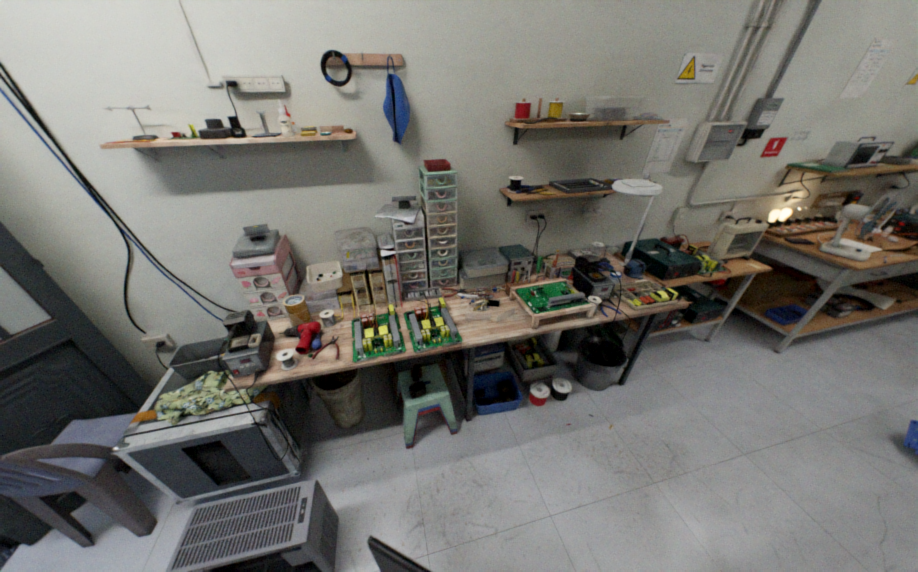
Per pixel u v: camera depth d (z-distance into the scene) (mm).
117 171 1252
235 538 1035
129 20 1035
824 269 1991
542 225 1905
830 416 1841
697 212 2162
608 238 2096
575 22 1348
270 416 1276
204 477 1329
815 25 1617
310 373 1197
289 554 1062
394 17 1194
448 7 1216
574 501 1471
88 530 1390
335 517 1357
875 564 1267
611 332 2455
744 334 2465
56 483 1093
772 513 1422
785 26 1581
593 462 1625
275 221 1509
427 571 806
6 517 1253
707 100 1706
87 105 1124
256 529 1049
